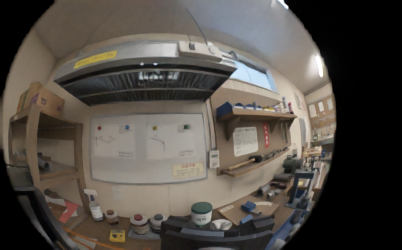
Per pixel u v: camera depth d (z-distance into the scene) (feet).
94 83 1.282
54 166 1.245
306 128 3.198
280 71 3.412
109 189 1.751
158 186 1.882
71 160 1.745
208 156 2.045
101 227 1.058
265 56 2.908
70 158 1.750
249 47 2.797
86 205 1.403
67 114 1.943
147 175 1.878
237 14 1.491
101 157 1.845
